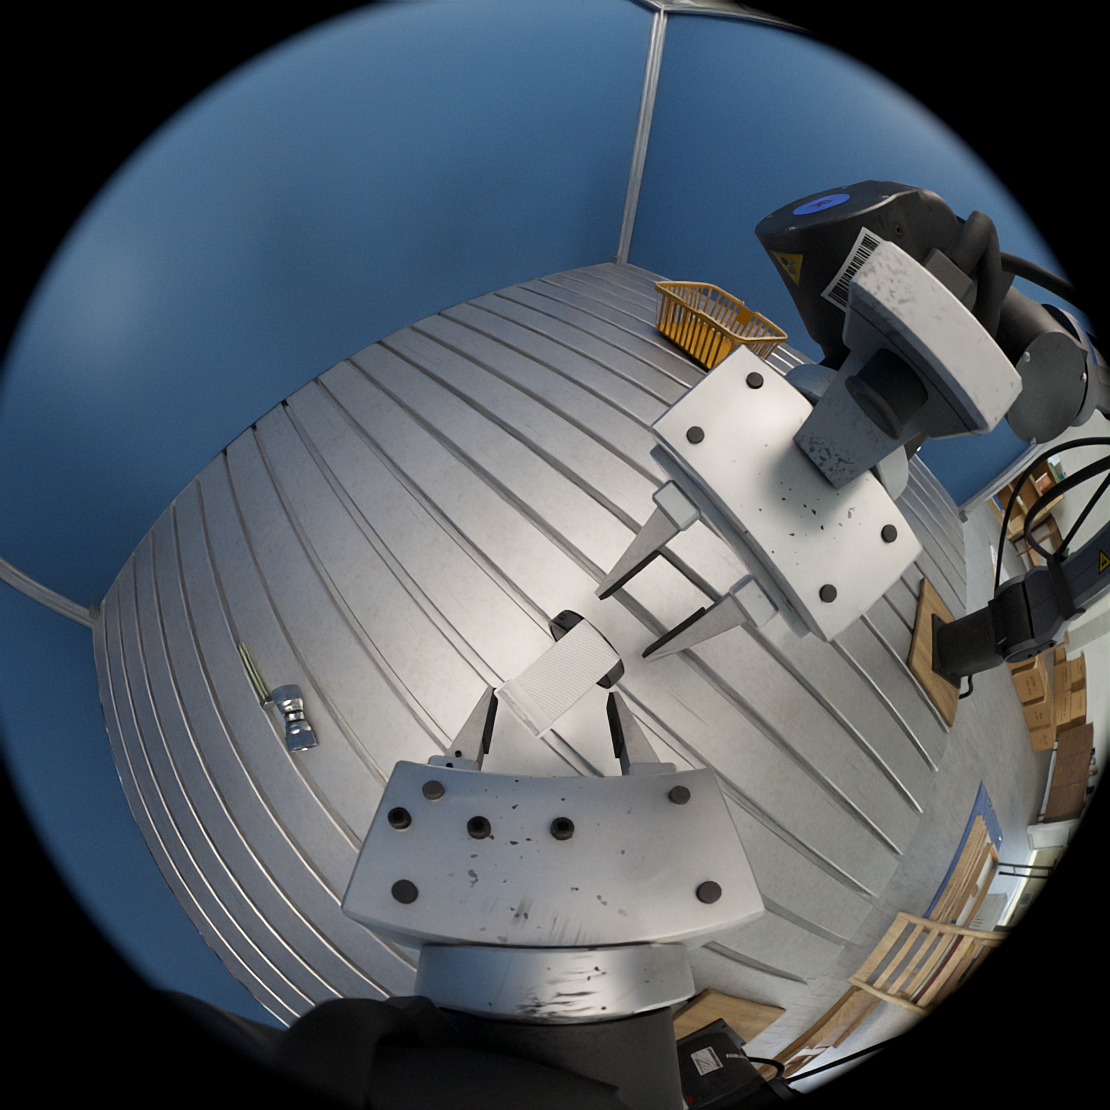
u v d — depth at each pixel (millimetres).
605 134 277
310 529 265
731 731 212
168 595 222
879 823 162
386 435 314
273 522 266
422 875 52
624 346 405
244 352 253
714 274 489
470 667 226
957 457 316
